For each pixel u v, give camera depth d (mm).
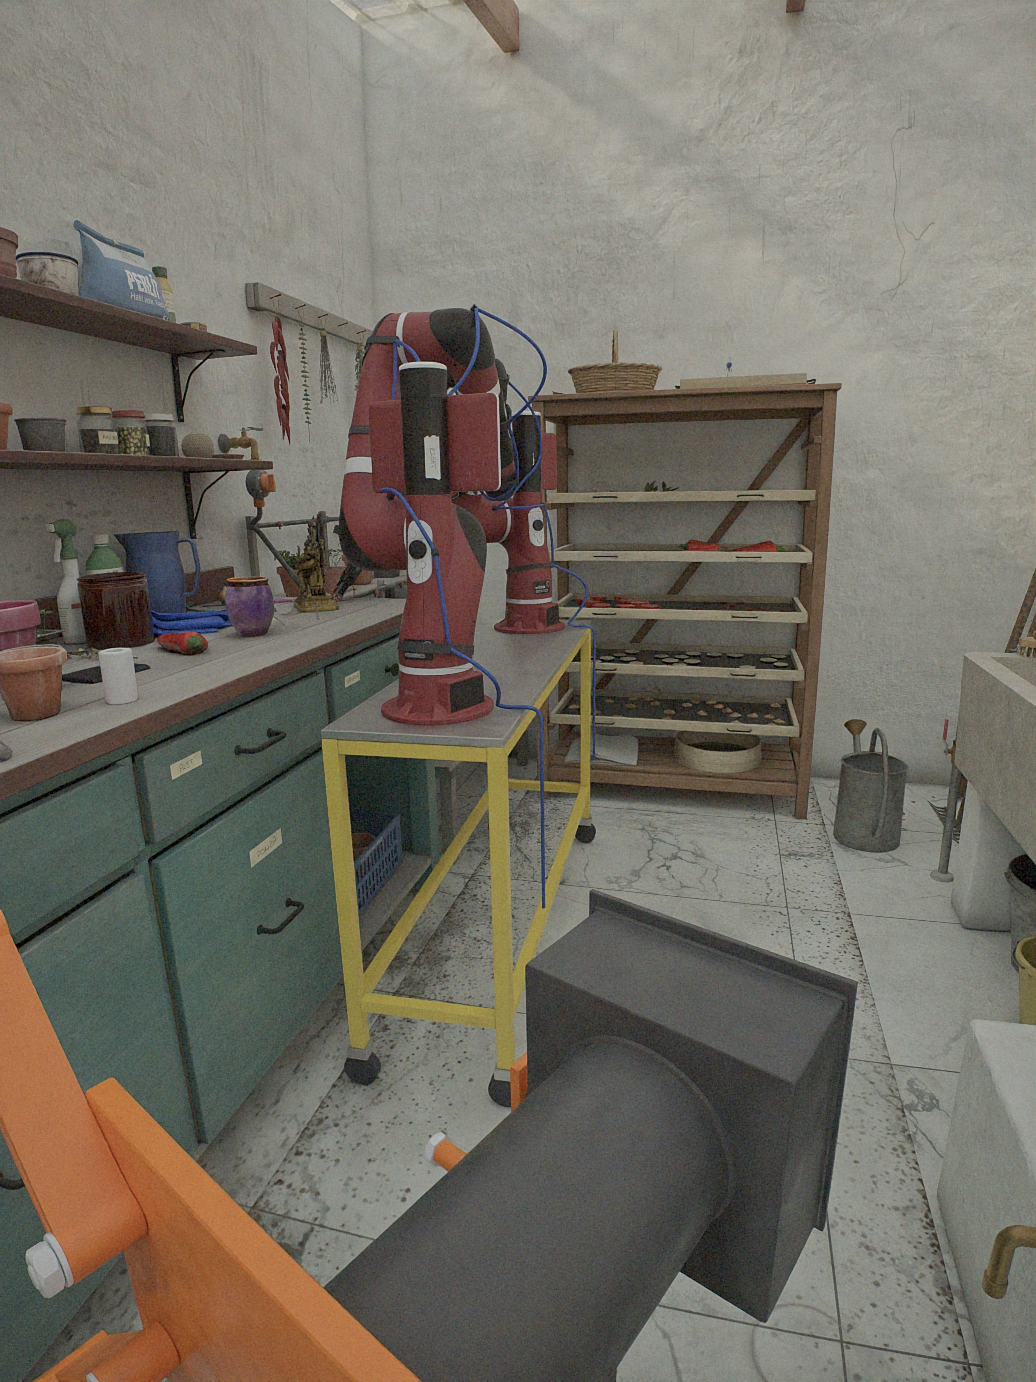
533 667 1767
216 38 2037
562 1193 314
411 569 1343
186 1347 310
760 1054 359
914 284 2589
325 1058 1589
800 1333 1023
